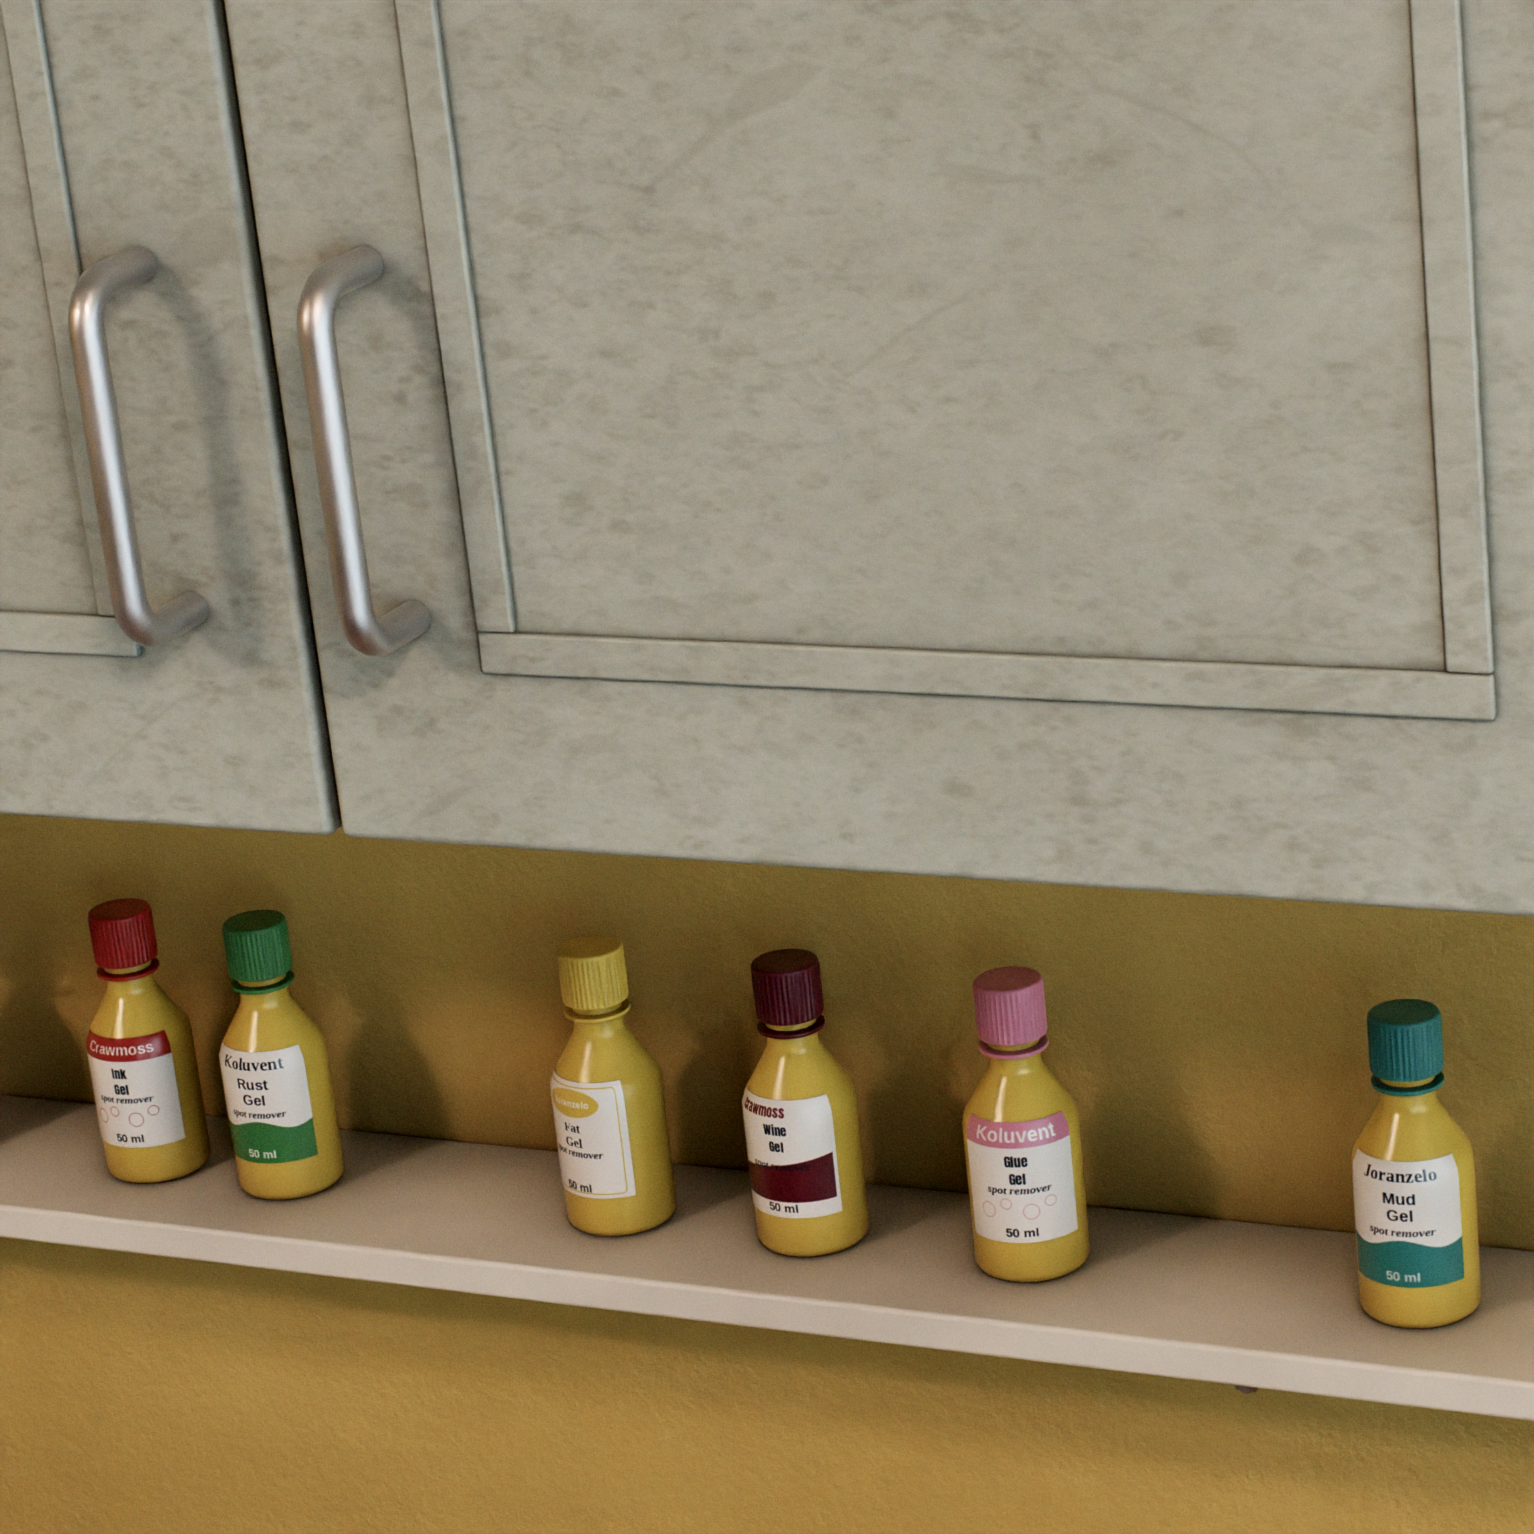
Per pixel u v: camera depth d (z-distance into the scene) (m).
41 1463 1.815
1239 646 1.087
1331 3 1.020
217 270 1.184
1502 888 1.078
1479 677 1.059
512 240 1.140
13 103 1.194
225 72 1.164
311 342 1.136
